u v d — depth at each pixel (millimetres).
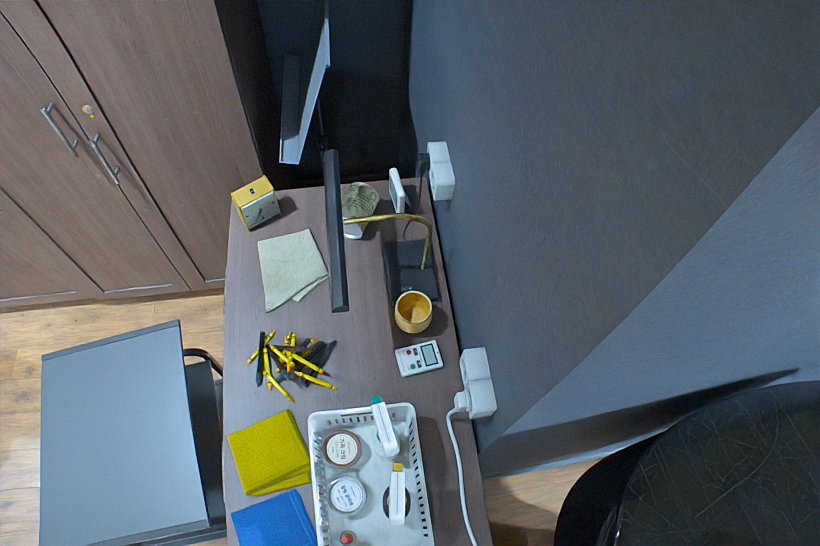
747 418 724
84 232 1399
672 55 264
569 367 487
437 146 1007
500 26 575
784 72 186
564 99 430
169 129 1115
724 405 735
